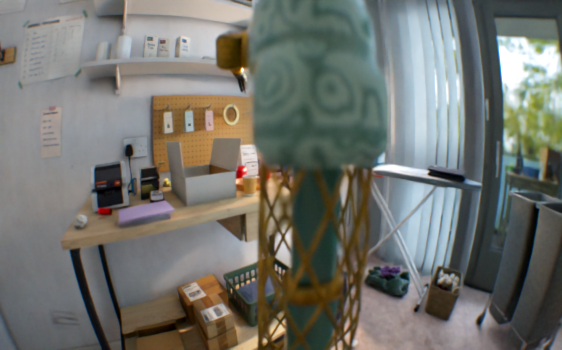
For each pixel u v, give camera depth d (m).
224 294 1.171
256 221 0.865
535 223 0.594
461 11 1.090
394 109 1.968
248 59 0.401
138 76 0.940
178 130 1.123
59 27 0.548
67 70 0.642
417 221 1.776
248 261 1.548
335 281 0.370
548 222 0.454
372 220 2.167
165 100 1.050
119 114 0.900
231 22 1.213
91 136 0.803
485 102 1.189
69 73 0.654
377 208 2.142
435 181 1.233
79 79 0.704
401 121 1.841
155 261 1.106
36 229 0.579
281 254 1.749
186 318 1.072
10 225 0.449
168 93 1.072
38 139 0.571
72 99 0.694
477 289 1.289
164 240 1.139
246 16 1.153
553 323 0.363
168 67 0.937
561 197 0.594
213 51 1.208
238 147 0.898
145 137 1.010
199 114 1.193
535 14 0.571
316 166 0.336
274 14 0.310
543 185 1.181
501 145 1.102
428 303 1.283
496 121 1.120
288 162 0.336
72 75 0.670
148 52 0.821
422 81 1.598
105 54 0.700
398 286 1.580
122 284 0.964
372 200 2.140
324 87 0.301
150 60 0.796
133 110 0.951
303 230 0.411
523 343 0.457
